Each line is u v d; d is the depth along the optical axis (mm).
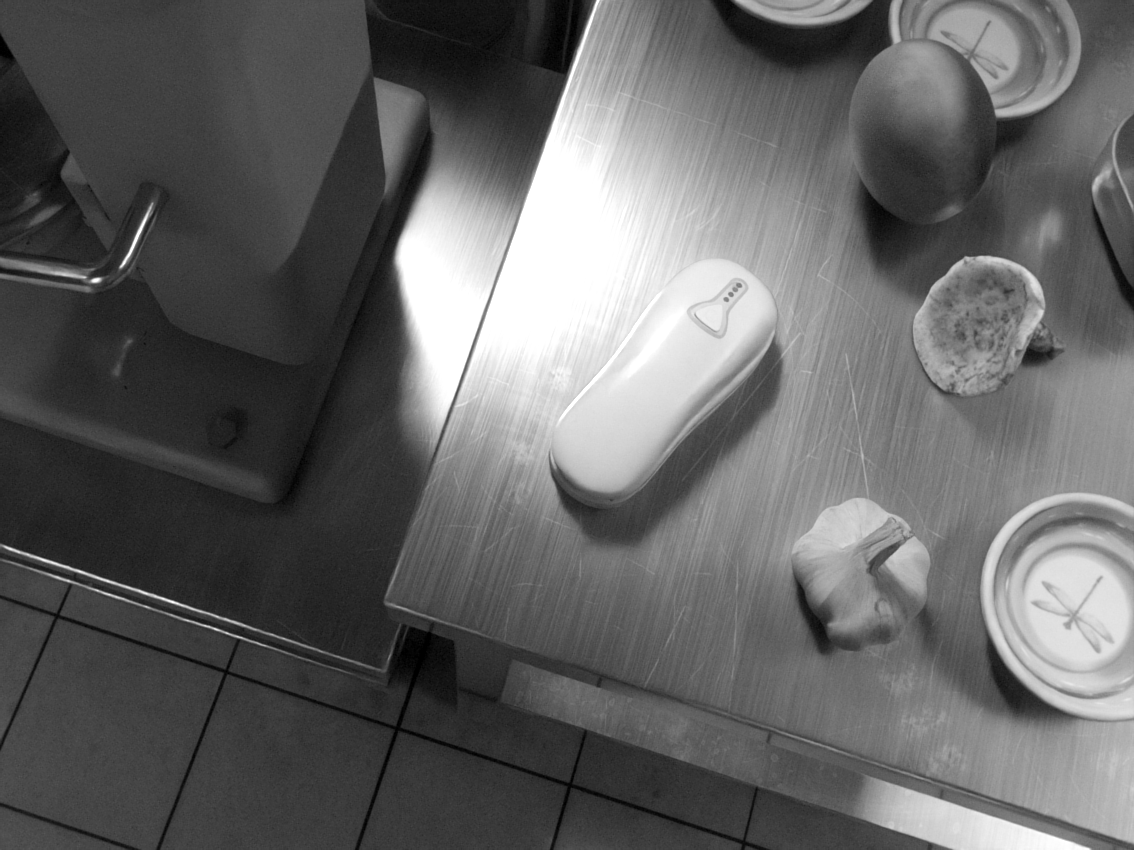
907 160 539
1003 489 563
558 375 566
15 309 885
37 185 784
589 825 1348
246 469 861
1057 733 531
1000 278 548
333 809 1336
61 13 509
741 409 566
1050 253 601
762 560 546
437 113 1012
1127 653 534
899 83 527
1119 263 587
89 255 901
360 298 933
